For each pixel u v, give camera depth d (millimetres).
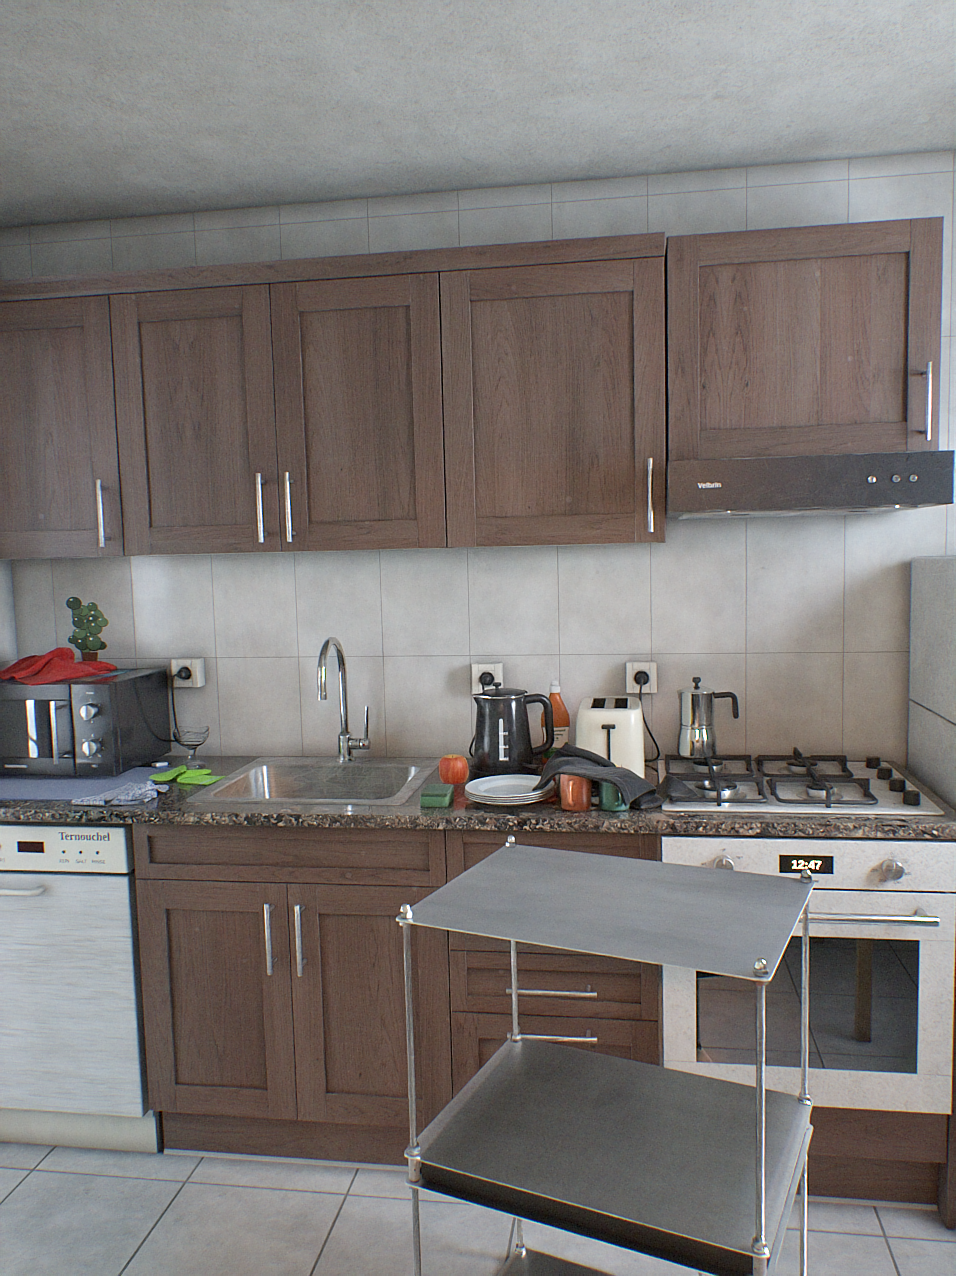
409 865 2288
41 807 2382
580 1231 1550
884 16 1839
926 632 2436
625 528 2374
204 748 2953
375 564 2817
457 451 2417
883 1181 2251
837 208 2538
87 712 2581
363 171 2524
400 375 2428
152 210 2769
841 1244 2136
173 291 2486
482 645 2793
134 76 1996
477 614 2786
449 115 2212
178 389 2517
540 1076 1913
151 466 2549
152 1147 2525
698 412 2322
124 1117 2529
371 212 2719
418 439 2429
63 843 2411
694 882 1776
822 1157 2267
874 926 2091
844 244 2237
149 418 2537
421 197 2695
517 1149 1683
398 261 2379
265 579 2871
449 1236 2192
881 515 2596
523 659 2779
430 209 2694
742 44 1929
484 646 2793
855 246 2234
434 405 2414
